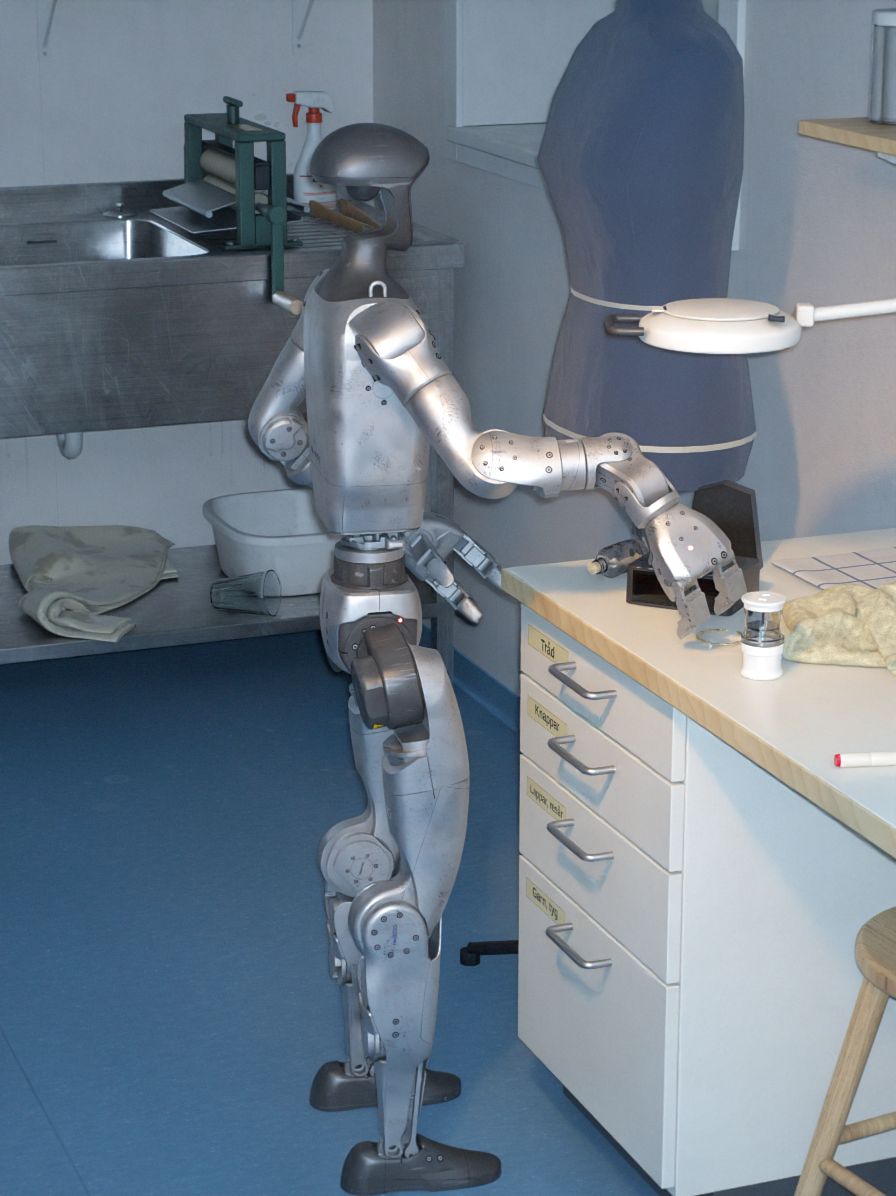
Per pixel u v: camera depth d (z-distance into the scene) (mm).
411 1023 3414
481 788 4907
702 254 3643
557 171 3673
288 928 4297
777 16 3987
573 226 3710
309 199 5514
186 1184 3501
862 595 3244
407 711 3293
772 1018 3281
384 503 3301
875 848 3271
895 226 3732
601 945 3391
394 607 3353
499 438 3124
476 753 5088
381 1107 3460
